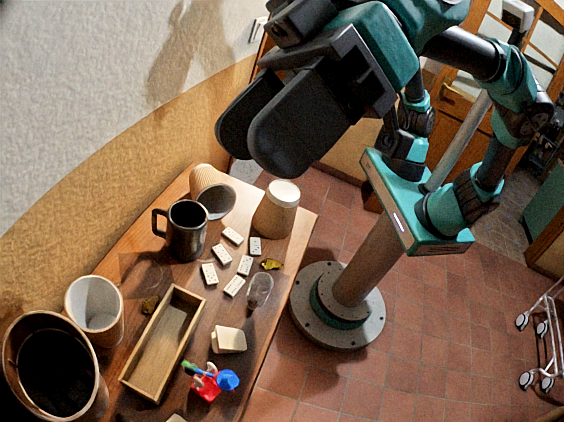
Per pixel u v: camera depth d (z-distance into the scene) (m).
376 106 0.171
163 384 0.398
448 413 1.256
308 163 0.171
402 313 1.728
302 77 0.157
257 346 0.552
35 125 0.300
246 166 2.296
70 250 0.472
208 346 0.519
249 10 0.810
